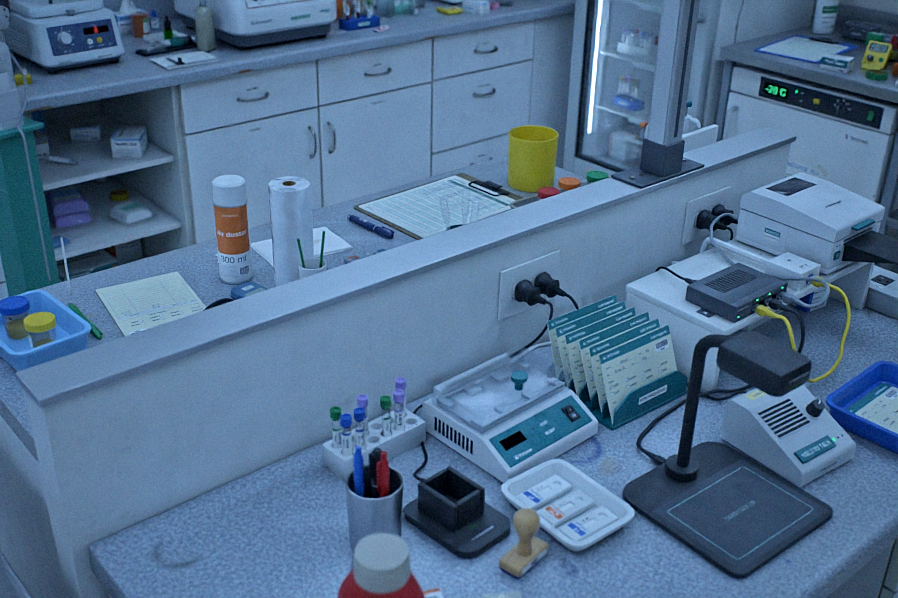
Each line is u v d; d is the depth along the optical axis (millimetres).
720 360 1208
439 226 2073
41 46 2952
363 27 3579
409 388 1507
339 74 3483
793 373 1160
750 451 1406
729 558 1217
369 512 1178
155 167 3386
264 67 3236
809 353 1665
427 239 1500
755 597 1174
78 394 1140
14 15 3023
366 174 3724
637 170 1757
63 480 1176
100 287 1818
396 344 1454
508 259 1545
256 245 1975
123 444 1211
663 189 1743
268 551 1225
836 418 1475
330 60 3438
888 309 1778
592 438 1443
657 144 1717
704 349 1262
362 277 1386
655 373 1512
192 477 1299
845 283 1808
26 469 1503
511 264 1554
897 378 1569
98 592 1269
